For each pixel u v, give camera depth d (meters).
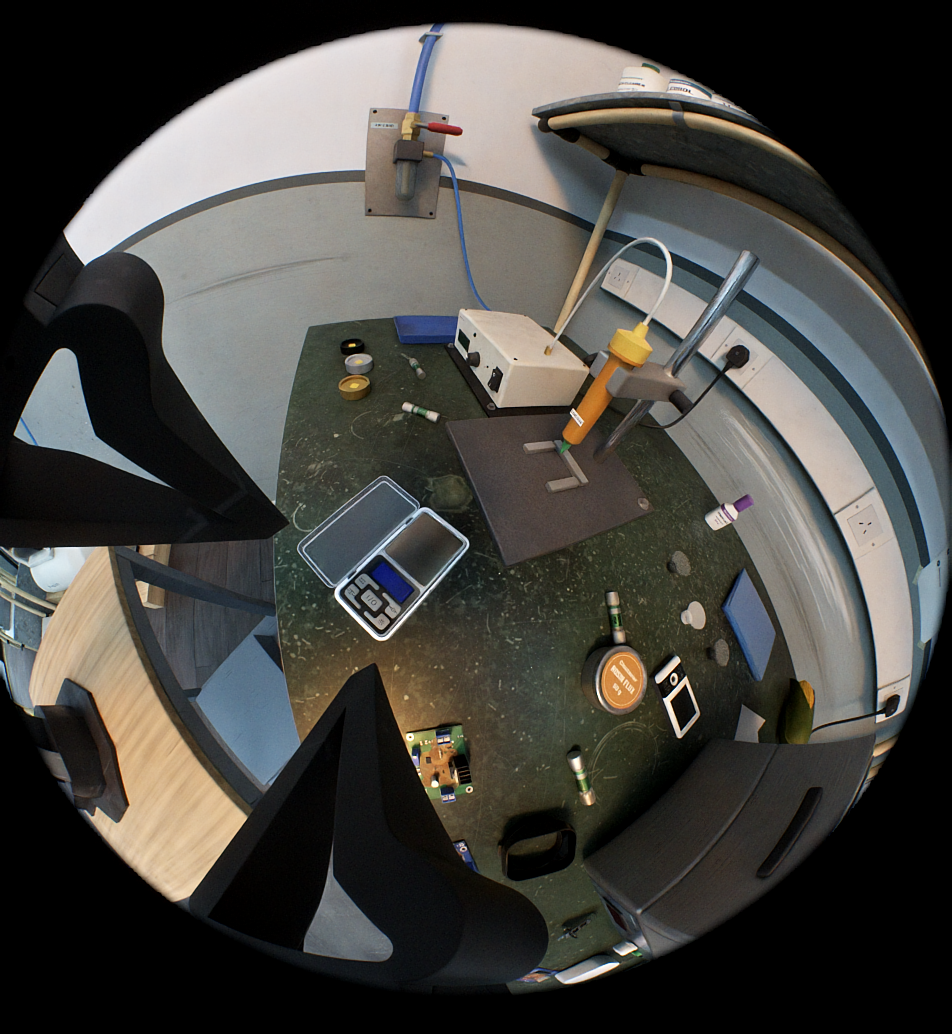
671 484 0.348
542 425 0.332
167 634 0.607
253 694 0.462
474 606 0.208
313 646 0.167
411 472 0.268
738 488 0.339
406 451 0.282
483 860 0.094
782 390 0.205
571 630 0.208
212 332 0.349
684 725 0.156
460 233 0.347
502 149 0.215
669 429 0.460
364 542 0.220
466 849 0.098
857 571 0.116
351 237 0.324
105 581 0.146
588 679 0.175
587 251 0.409
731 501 0.357
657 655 0.203
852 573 0.131
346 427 0.288
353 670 0.165
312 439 0.271
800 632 0.216
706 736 0.155
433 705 0.162
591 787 0.129
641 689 0.164
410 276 0.441
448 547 0.216
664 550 0.274
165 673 0.152
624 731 0.162
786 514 0.254
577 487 0.283
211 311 0.312
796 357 0.174
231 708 0.423
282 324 0.423
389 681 0.166
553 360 0.308
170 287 0.215
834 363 0.114
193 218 0.137
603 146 0.170
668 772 0.137
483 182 0.281
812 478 0.190
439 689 0.169
